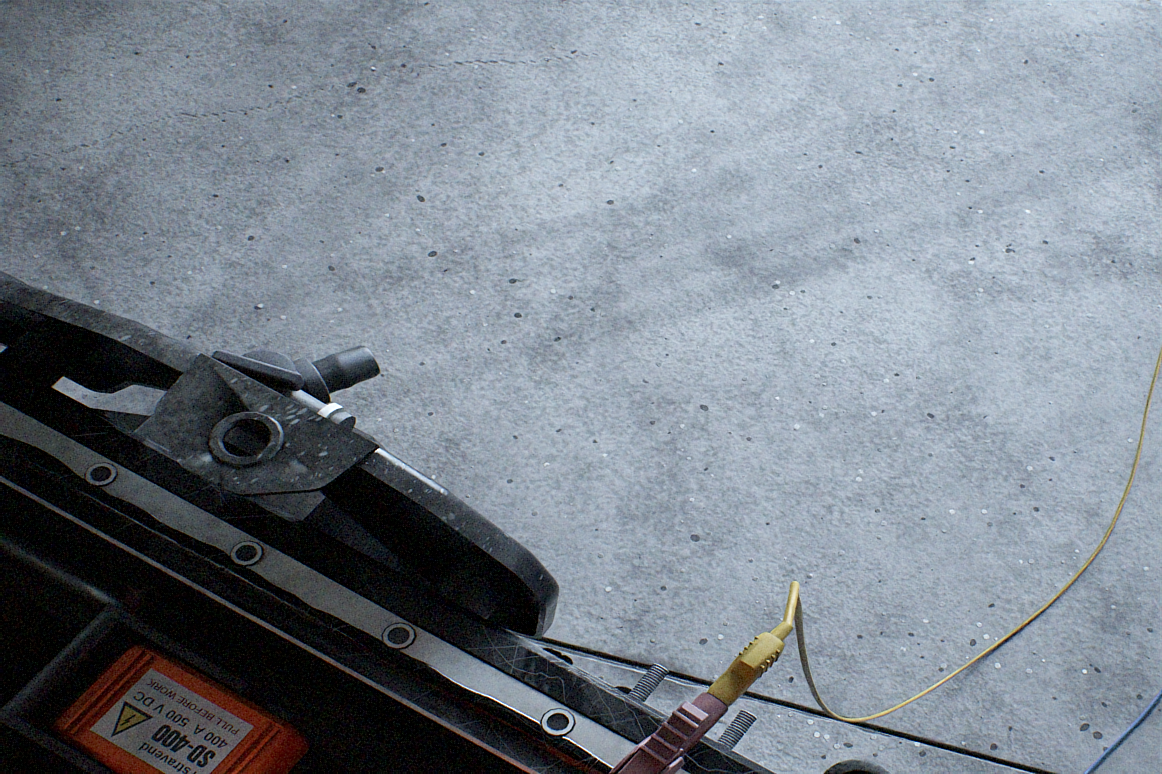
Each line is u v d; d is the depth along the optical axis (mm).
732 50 1919
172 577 656
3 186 1775
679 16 1942
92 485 670
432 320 1717
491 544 638
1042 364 1725
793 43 1929
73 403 698
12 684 743
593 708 639
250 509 675
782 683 1537
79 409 695
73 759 640
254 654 754
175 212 1769
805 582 1589
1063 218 1821
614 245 1775
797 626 741
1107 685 1551
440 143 1832
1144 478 1663
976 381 1711
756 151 1847
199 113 1837
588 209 1797
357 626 645
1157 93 1917
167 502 668
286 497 714
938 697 1537
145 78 1858
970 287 1769
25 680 744
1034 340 1739
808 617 1571
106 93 1845
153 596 719
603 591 1575
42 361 714
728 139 1854
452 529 632
